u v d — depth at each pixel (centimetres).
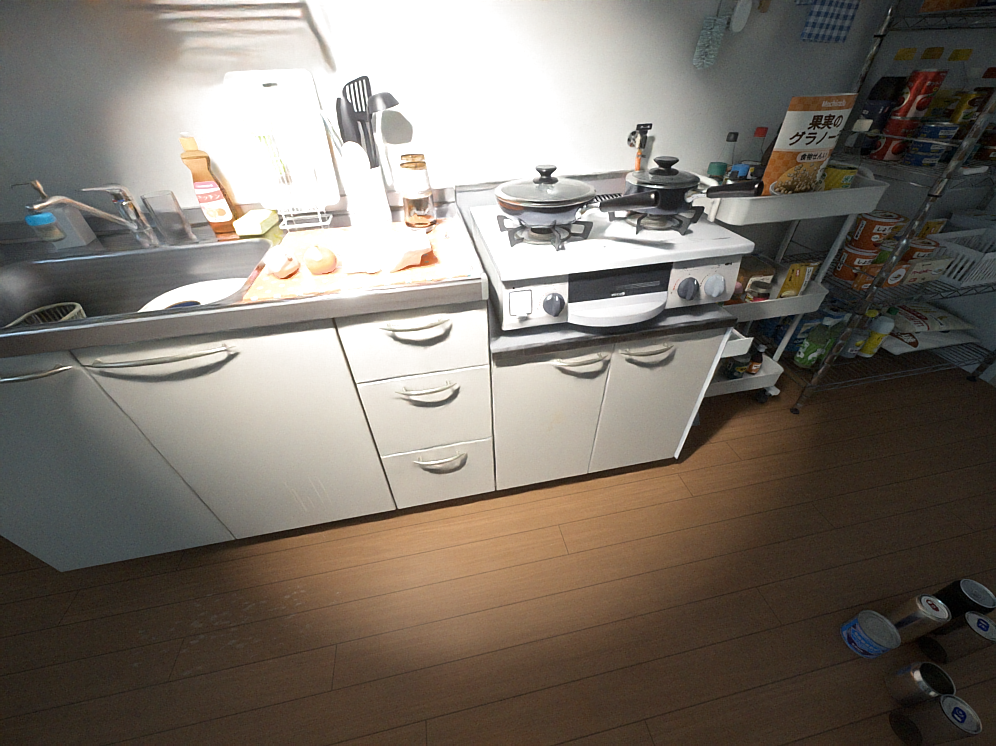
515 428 101.1
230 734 81.3
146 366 70.8
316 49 88.5
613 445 114.3
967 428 140.6
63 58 81.6
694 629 93.8
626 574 104.4
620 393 100.7
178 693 87.0
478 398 91.9
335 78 92.3
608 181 118.1
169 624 98.1
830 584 100.8
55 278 90.9
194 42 84.0
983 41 115.8
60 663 92.1
